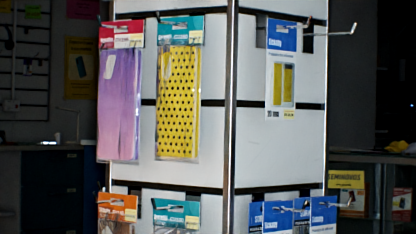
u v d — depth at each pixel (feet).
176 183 4.967
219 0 4.795
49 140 21.029
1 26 19.872
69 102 21.448
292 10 5.115
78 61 21.604
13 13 20.094
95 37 21.987
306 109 5.240
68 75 21.400
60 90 21.239
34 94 20.600
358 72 17.447
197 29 4.705
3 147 18.315
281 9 5.041
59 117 21.235
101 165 13.272
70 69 21.437
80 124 21.712
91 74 21.913
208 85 4.836
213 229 4.808
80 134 21.718
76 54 21.552
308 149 5.254
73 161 19.740
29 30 20.447
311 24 5.237
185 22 4.937
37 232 19.042
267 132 4.971
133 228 4.975
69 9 21.364
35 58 20.645
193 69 4.695
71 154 19.694
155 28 5.070
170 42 4.821
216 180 4.798
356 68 17.390
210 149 4.824
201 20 4.689
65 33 21.306
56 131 21.177
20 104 20.364
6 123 20.118
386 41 31.845
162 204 4.846
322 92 5.345
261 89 4.925
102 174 13.259
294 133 5.151
